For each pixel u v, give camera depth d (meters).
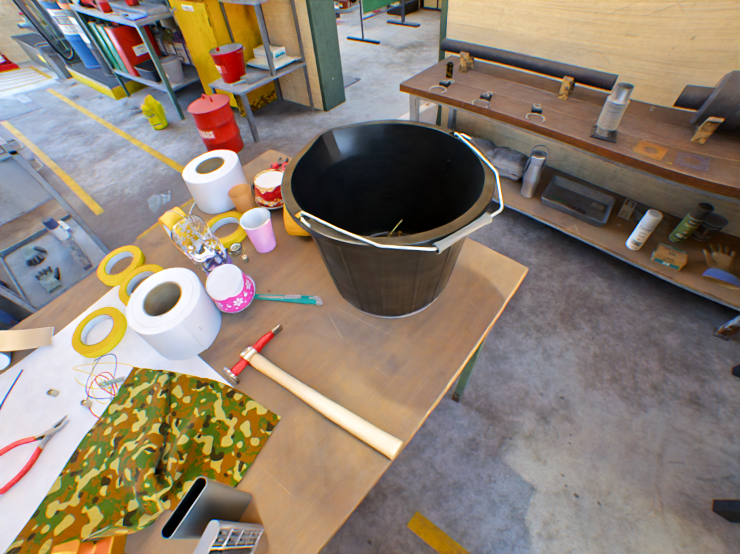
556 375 1.378
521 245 1.820
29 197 1.347
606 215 1.611
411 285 0.576
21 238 2.214
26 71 4.549
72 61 4.211
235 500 0.462
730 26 1.182
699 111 1.170
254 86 2.370
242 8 2.451
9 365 0.688
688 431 1.191
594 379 1.349
